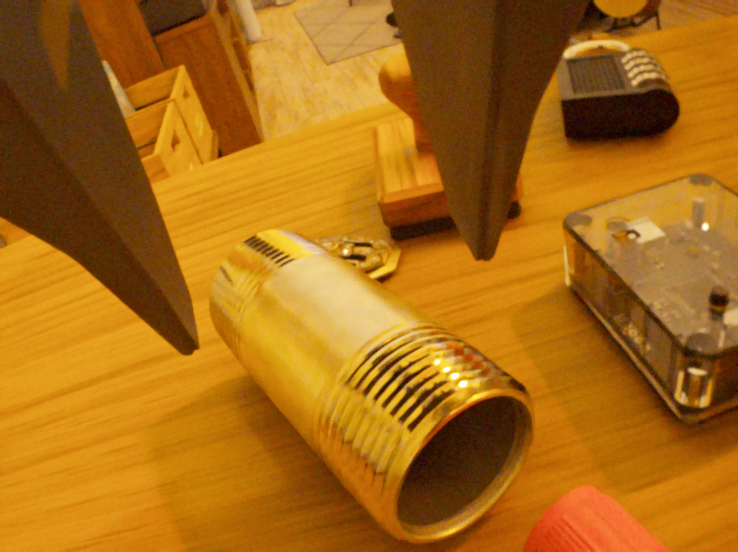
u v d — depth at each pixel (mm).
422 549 108
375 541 113
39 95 61
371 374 98
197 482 140
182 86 1509
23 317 236
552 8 56
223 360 169
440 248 172
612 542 79
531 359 131
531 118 69
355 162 232
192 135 1444
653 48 230
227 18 2829
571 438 113
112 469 153
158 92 1670
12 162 61
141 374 178
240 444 144
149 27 1807
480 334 142
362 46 3554
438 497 111
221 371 166
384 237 186
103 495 147
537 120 211
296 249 134
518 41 59
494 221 84
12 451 174
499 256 161
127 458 154
